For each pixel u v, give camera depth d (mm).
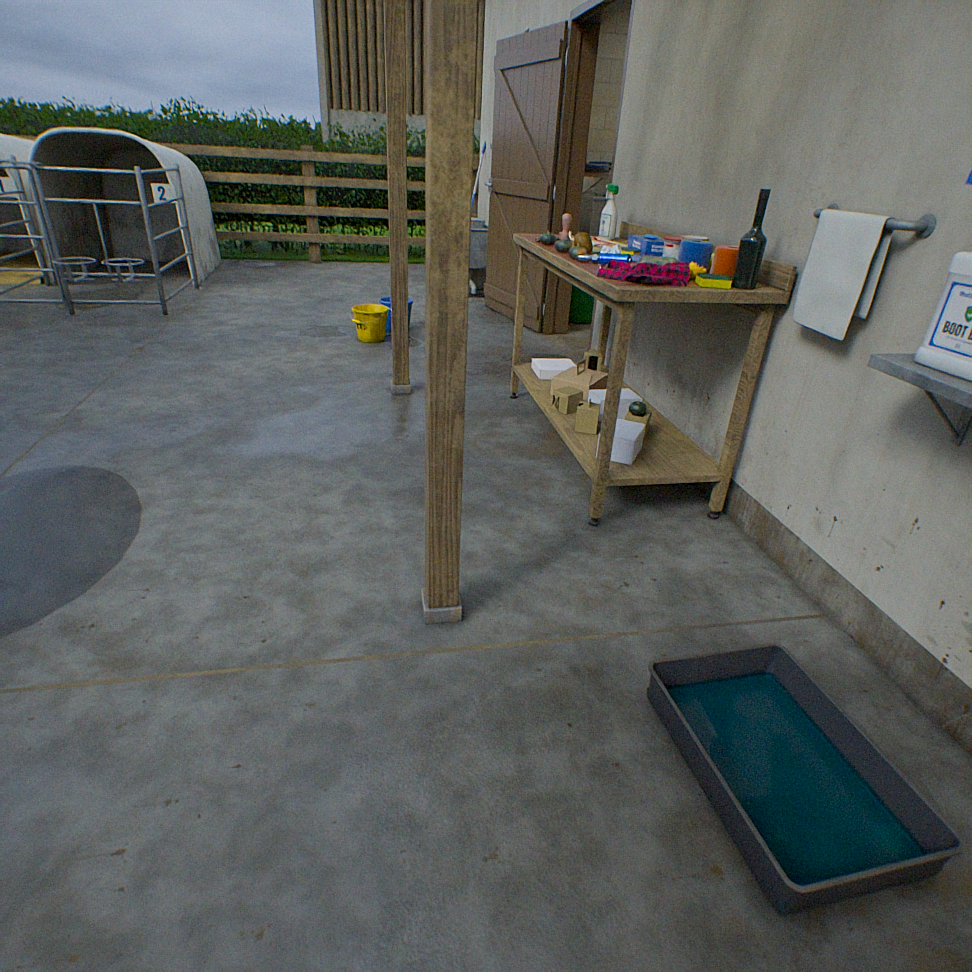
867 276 1688
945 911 1175
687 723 1403
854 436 1815
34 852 1186
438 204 1304
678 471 2361
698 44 2544
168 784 1326
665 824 1302
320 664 1657
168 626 1757
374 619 1827
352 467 2696
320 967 1043
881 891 1202
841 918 1154
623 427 2462
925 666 1613
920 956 1104
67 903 1111
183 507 2331
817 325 1834
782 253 2091
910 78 1581
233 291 5788
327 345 4353
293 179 6952
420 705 1550
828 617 1943
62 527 2172
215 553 2080
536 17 4755
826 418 1923
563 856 1231
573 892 1171
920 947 1117
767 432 2211
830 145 1858
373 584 1974
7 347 3946
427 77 1237
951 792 1406
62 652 1648
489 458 2847
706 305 2569
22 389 3316
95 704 1503
